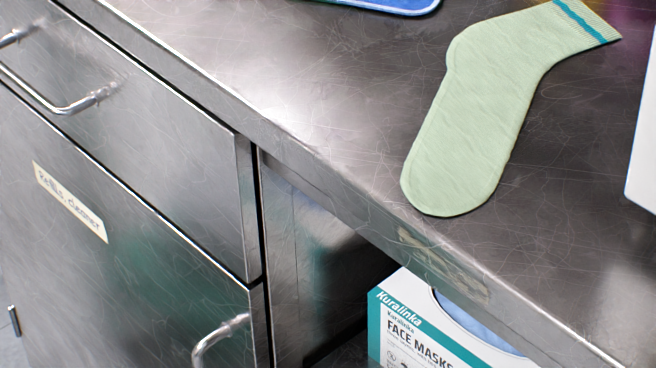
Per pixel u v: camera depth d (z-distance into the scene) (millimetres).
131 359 1328
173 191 1027
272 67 892
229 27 931
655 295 718
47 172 1244
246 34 924
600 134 827
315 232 1040
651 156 706
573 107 850
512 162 808
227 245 997
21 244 1435
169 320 1182
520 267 738
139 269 1177
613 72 878
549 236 756
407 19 933
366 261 1120
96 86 1044
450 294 820
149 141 1016
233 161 917
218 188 959
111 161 1100
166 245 1096
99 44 999
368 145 825
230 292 1038
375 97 863
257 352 1064
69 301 1399
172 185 1023
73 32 1027
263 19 938
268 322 1059
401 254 843
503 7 942
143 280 1183
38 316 1527
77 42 1030
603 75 876
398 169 806
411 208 778
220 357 1127
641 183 723
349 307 1140
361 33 921
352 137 831
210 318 1100
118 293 1257
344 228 1068
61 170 1210
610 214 770
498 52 895
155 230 1099
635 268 735
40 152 1232
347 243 1083
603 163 805
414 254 783
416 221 770
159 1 960
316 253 1057
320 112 852
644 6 938
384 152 819
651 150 704
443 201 779
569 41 903
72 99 1100
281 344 1081
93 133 1100
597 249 747
